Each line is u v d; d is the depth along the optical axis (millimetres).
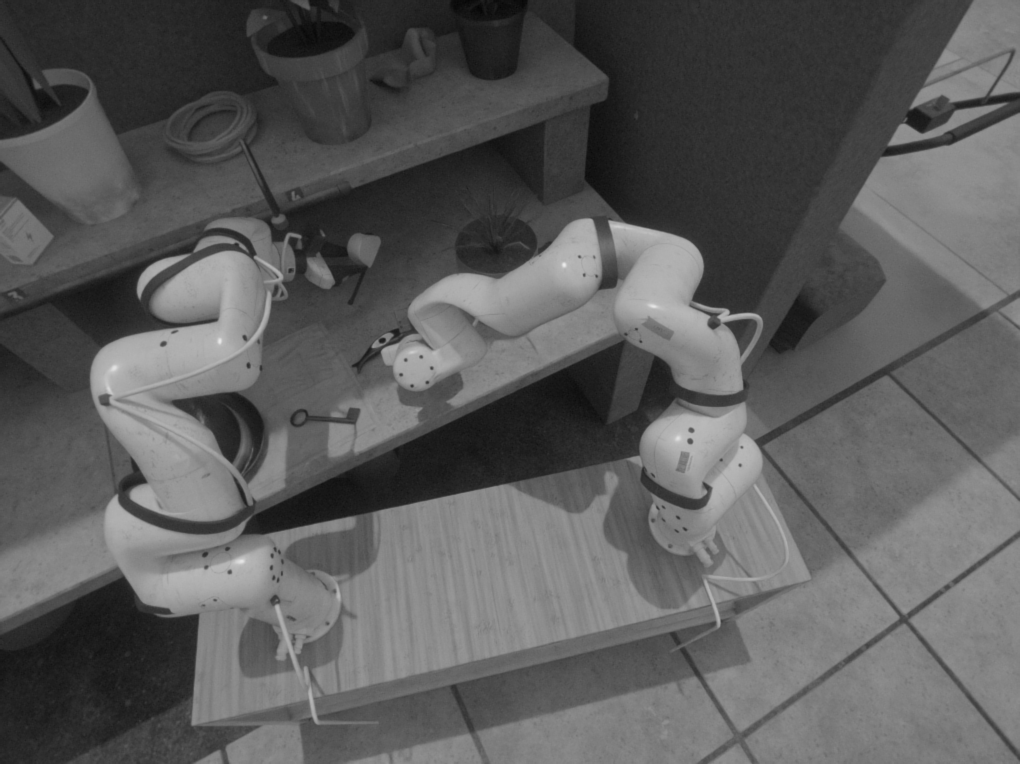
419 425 1093
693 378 664
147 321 1246
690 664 1347
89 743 1287
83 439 1091
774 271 1169
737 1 963
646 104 1306
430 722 1293
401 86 1128
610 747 1258
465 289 778
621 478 1091
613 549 1018
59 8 933
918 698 1289
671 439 681
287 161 1054
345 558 1022
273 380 1151
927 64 842
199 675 925
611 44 1326
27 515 1010
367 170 1066
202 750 1277
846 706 1286
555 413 1722
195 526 651
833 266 1663
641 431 1682
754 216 1151
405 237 1363
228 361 616
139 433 595
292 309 1252
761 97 1007
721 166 1174
